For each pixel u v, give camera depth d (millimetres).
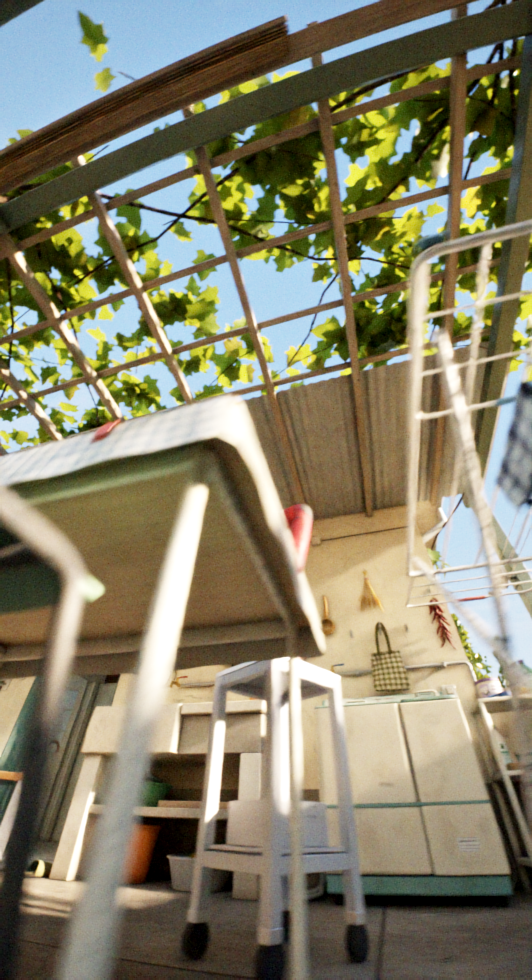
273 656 991
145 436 484
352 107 1484
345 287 1980
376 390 2539
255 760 1811
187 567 383
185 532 407
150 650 306
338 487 3253
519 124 1422
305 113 1580
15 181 1408
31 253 1977
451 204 1685
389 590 2812
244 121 1423
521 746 500
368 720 1779
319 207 1832
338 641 2640
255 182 1780
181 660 1067
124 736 259
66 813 4461
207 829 922
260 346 2242
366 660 2485
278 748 908
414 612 2628
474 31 1194
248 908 1287
